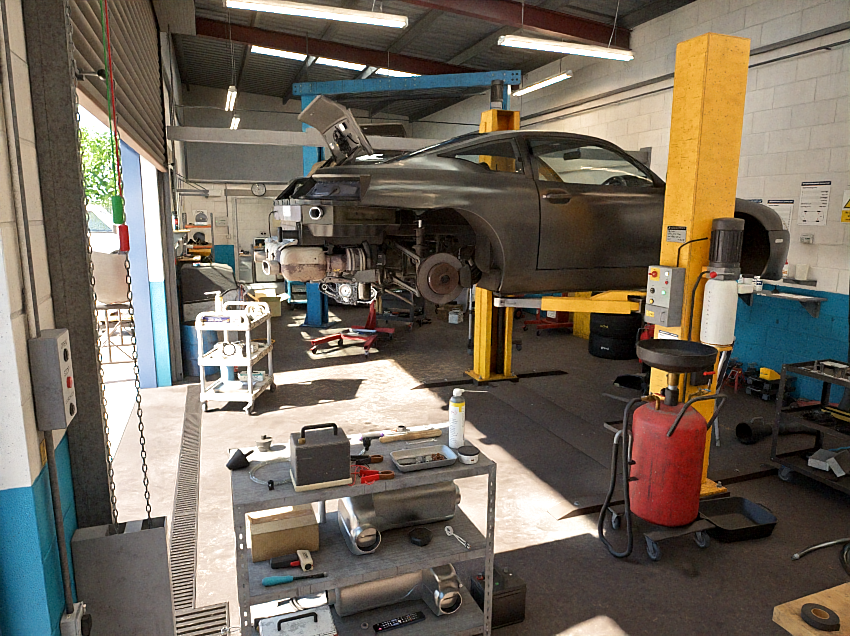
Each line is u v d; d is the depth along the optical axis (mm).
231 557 3078
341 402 5612
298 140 6038
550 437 4776
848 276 5273
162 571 1923
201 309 6979
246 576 2003
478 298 6203
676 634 2533
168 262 6052
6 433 1451
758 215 4390
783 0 5706
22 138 1576
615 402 5675
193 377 6406
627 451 2998
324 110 3795
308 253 3572
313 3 8152
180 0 4841
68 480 1841
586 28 7558
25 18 1628
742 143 6251
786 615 1426
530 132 3934
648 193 4081
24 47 1630
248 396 5216
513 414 5317
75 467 1879
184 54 11366
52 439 1588
